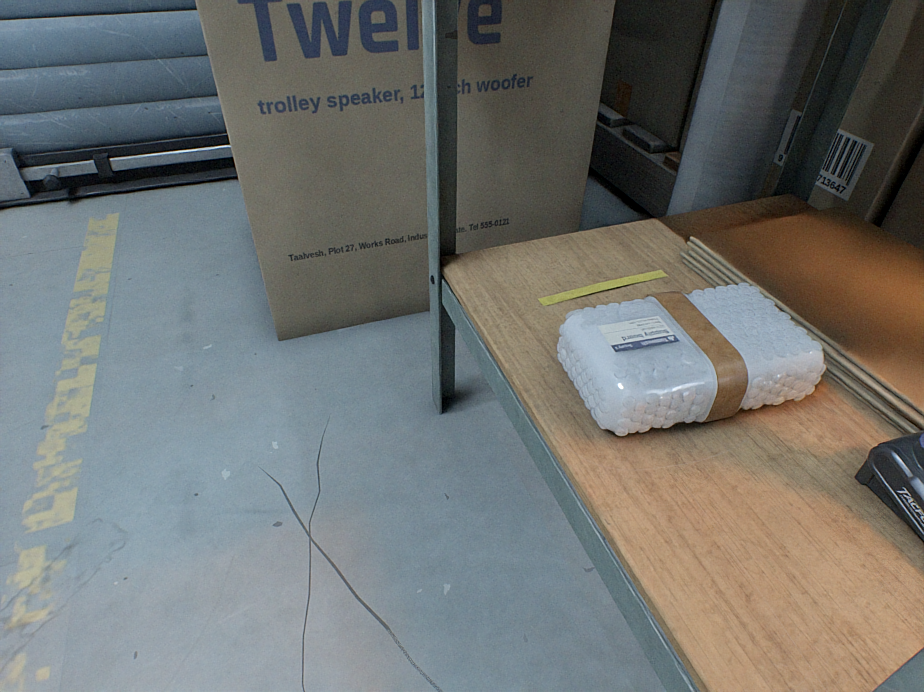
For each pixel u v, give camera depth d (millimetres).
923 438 359
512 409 483
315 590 558
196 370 788
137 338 837
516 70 715
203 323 865
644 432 432
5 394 750
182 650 515
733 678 305
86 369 787
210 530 605
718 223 675
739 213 694
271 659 511
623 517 377
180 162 1198
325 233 759
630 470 405
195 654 513
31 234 1054
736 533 369
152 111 1147
